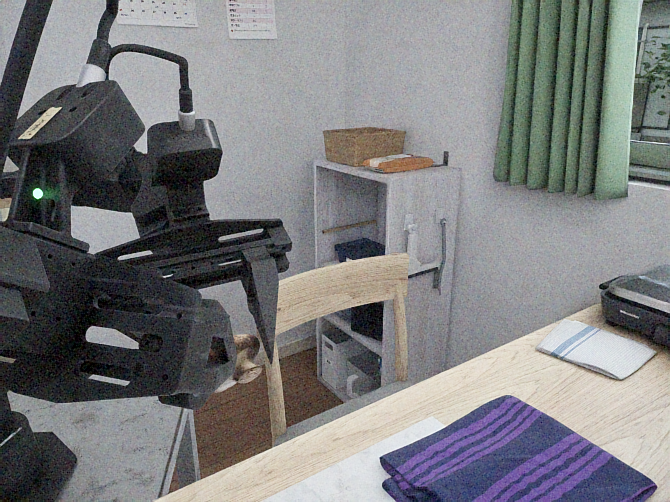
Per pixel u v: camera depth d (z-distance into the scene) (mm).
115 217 1668
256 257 399
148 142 353
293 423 1799
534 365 869
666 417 736
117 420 844
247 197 1918
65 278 217
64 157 211
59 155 210
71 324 220
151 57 1598
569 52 1175
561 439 657
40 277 186
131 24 1537
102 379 1792
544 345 914
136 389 202
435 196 1563
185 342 200
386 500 595
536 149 1286
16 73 132
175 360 199
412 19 1662
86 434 812
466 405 765
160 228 425
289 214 2044
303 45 1878
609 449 674
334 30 1933
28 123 225
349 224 1917
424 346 1732
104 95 222
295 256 2116
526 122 1313
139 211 421
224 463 1616
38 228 204
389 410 755
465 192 1614
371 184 1924
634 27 1092
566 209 1337
